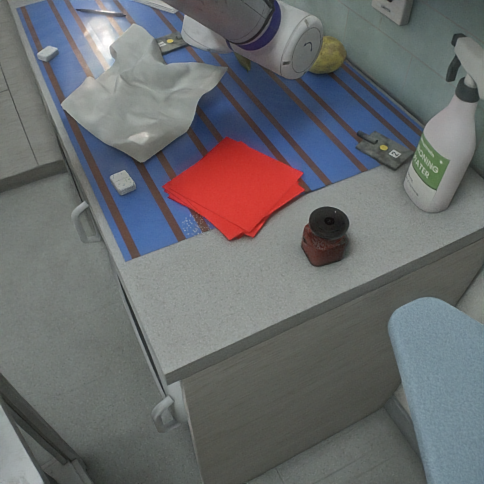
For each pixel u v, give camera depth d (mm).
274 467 1379
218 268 697
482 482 543
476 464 557
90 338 1630
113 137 866
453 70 648
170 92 945
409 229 745
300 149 856
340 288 677
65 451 1192
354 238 733
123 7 1183
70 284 1763
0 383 850
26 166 1941
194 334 631
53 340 1624
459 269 843
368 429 1449
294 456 1396
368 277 689
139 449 1409
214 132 883
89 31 1109
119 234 733
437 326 675
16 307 1701
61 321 1669
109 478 1356
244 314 650
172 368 602
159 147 845
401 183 807
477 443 573
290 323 665
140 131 871
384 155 836
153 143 846
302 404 1007
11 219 1955
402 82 923
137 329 1311
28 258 1835
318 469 1377
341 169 825
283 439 1164
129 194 785
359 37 987
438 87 844
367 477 1362
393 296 781
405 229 745
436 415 597
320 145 863
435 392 616
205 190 773
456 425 588
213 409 773
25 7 1201
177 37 1064
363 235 737
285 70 731
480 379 626
